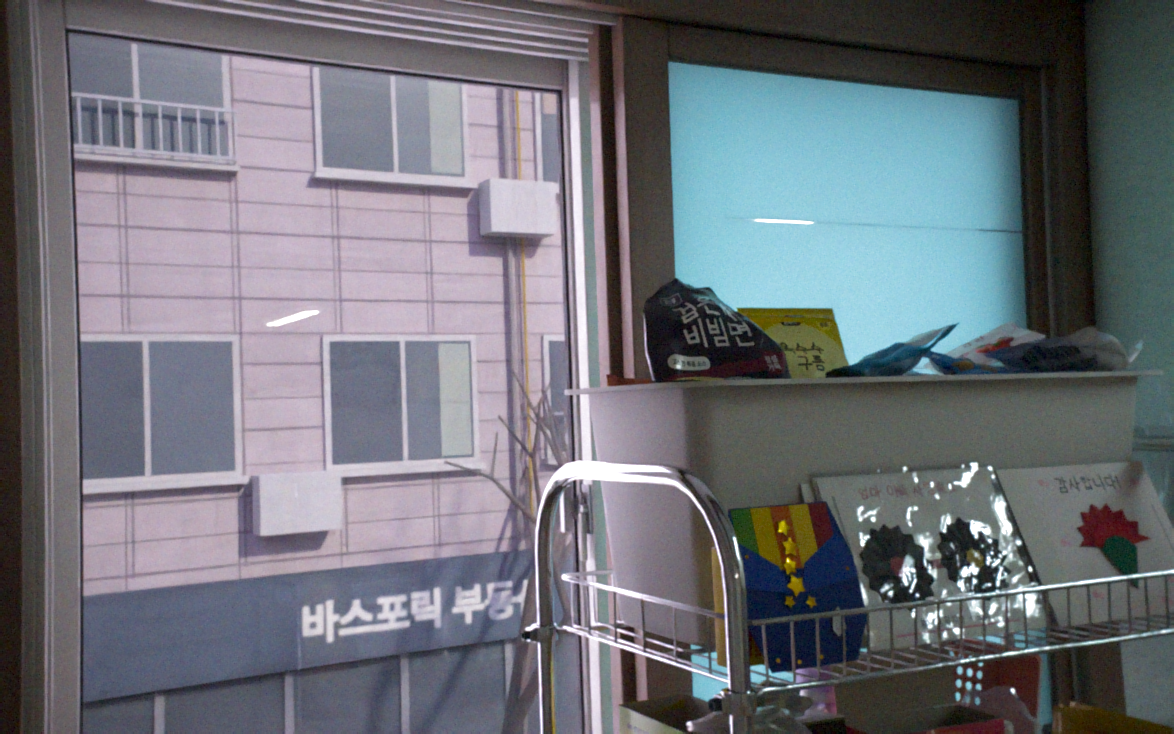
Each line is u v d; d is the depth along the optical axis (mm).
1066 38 1706
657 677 1373
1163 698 1745
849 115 1567
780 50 1505
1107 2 1690
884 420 976
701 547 905
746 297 1476
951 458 1012
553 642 1028
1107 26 1690
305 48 1388
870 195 1578
